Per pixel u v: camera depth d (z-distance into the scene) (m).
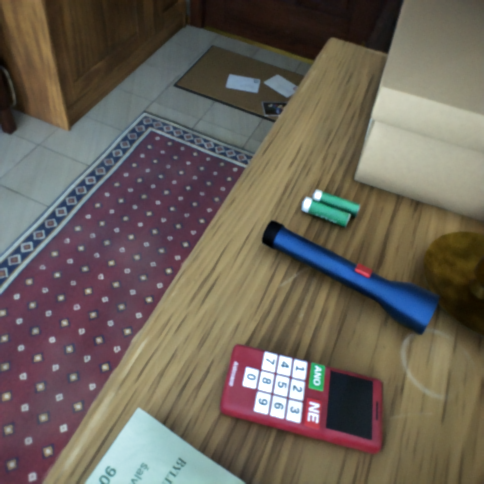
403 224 0.491
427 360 0.394
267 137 0.564
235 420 0.349
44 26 1.686
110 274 1.572
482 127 0.431
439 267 0.455
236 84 2.337
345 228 0.480
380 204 0.507
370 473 0.334
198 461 0.312
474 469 0.342
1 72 1.949
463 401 0.374
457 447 0.351
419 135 0.463
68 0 1.743
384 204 0.508
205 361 0.376
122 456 0.312
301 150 0.552
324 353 0.389
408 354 0.396
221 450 0.335
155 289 1.550
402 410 0.365
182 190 1.849
